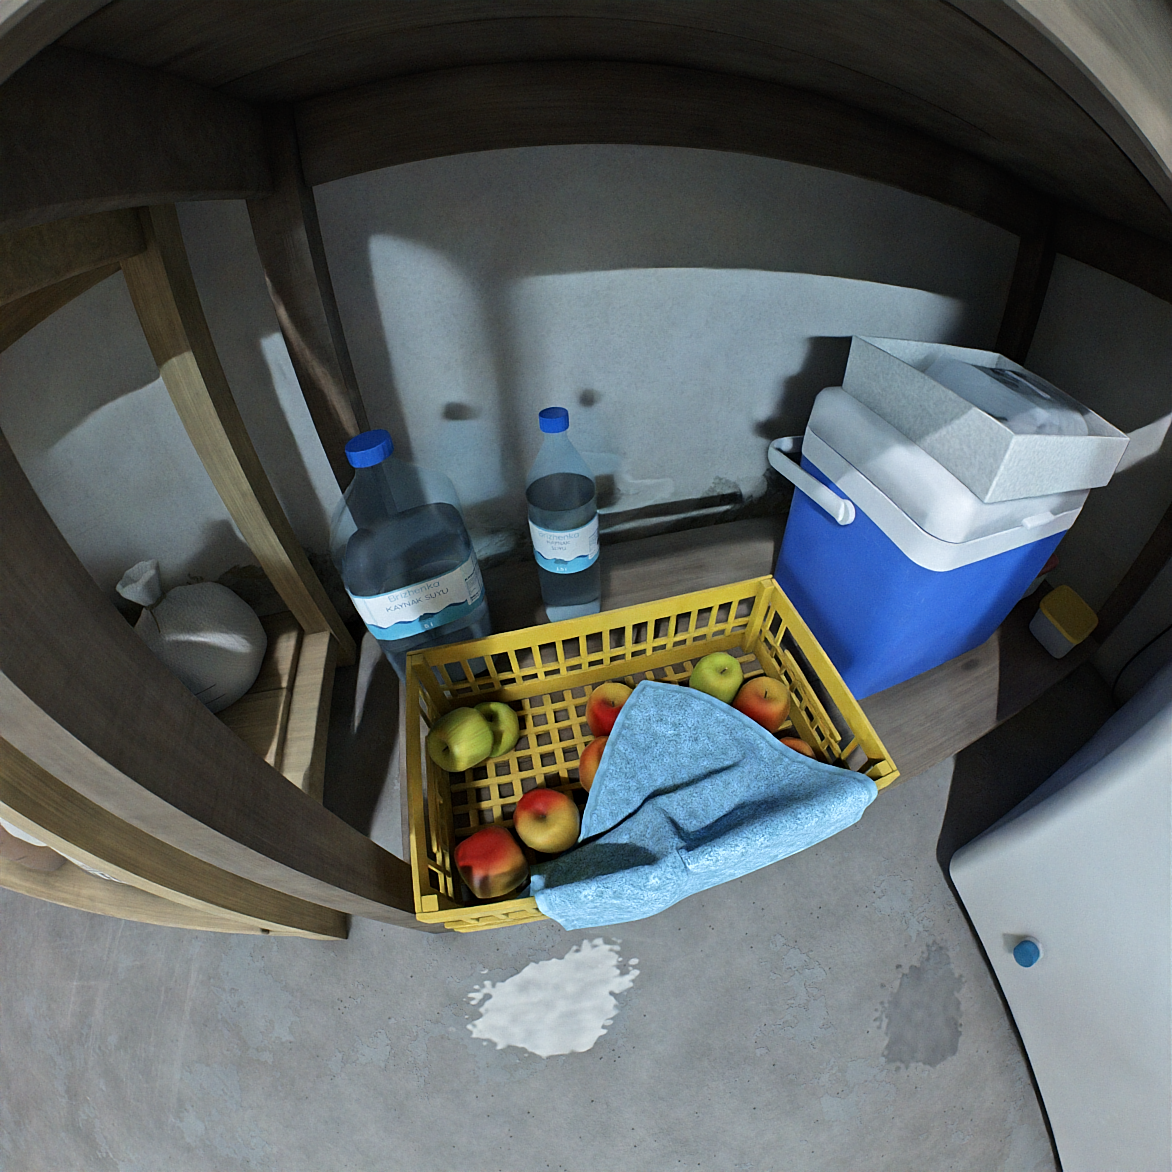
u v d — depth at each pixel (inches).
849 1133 9.48
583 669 22.84
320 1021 14.36
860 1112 10.21
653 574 29.93
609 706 20.60
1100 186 9.23
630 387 27.19
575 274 21.80
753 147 15.50
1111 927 7.24
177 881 9.28
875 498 16.95
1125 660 22.74
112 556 23.58
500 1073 13.56
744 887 19.98
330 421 19.50
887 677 21.18
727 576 29.52
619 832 16.09
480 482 29.17
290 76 7.74
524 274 21.20
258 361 19.95
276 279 14.40
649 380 27.13
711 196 19.91
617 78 12.63
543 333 23.69
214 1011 13.17
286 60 6.60
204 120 6.40
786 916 18.58
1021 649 23.28
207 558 26.67
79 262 7.43
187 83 4.97
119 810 5.01
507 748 20.30
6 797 4.39
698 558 30.86
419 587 19.19
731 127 14.73
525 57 11.15
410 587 18.98
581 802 19.60
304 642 27.69
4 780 4.49
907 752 19.78
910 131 14.69
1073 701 24.27
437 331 22.11
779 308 25.31
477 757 17.84
